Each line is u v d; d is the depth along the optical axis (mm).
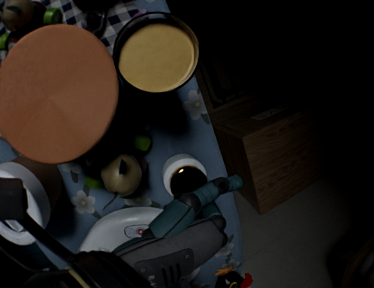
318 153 976
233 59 1211
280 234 826
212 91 1228
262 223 941
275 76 1297
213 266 394
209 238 140
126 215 300
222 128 1131
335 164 1034
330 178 1006
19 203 77
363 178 855
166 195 334
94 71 152
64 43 135
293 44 1281
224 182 170
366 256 377
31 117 142
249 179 975
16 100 133
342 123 984
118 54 149
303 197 980
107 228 292
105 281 89
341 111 964
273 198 963
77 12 240
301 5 1011
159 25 152
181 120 313
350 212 722
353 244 569
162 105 302
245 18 1167
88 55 146
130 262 115
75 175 294
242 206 1127
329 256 590
